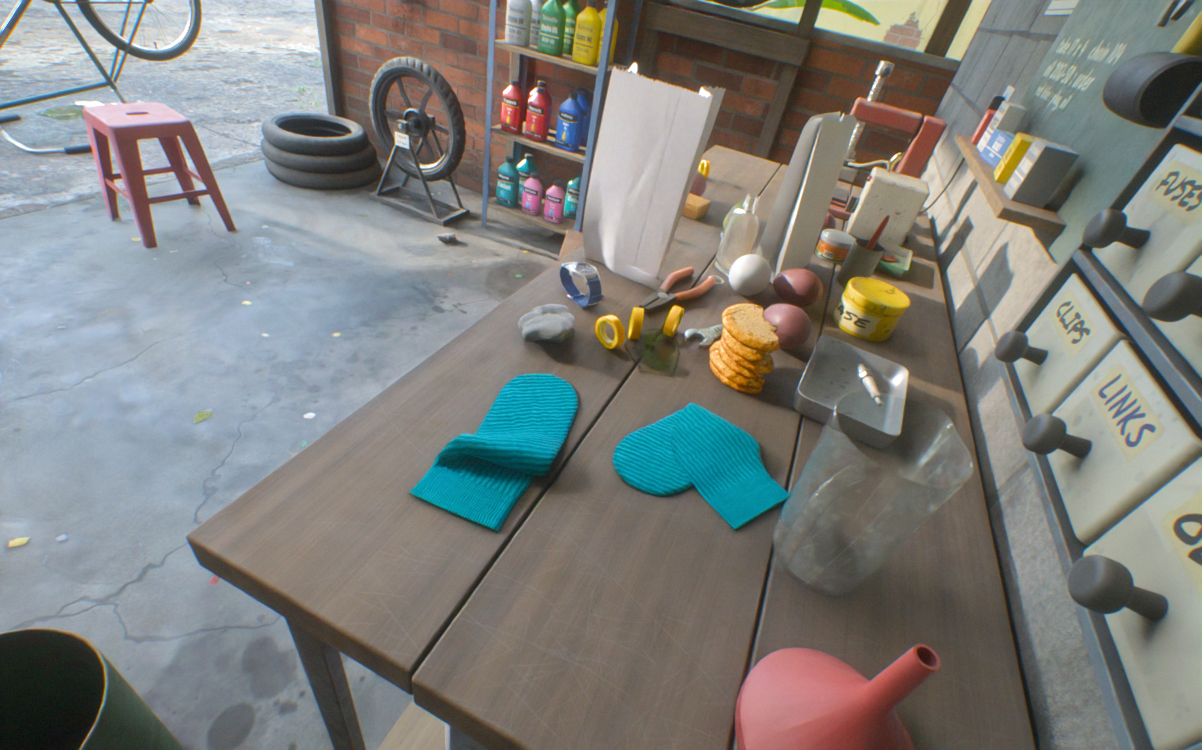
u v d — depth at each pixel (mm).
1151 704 179
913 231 1294
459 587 404
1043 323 348
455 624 382
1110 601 187
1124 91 501
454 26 2774
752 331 643
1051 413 306
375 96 2651
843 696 323
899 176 1141
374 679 1112
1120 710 185
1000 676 425
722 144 2547
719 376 671
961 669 424
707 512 503
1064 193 712
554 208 2684
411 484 469
